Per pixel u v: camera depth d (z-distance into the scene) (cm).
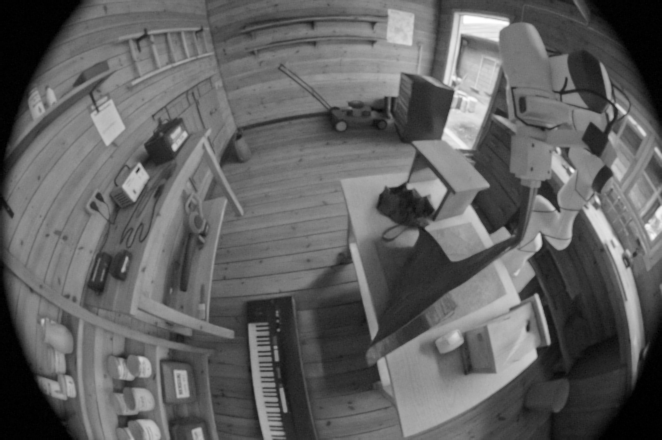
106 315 41.2
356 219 76.6
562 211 36.8
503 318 37.2
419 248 52.7
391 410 76.0
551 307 79.9
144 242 49.0
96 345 26.9
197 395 66.8
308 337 106.6
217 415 67.7
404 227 73.7
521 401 55.0
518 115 15.8
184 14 72.8
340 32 182.1
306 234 152.3
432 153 69.2
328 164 205.6
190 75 125.1
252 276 131.2
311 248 144.7
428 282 41.4
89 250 39.4
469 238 69.0
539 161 16.8
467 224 73.2
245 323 110.4
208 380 75.7
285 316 105.9
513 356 29.9
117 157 59.8
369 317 95.6
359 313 115.3
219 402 74.3
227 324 108.9
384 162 206.6
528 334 32.2
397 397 38.8
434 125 206.1
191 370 74.8
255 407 76.3
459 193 57.0
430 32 178.7
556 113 9.5
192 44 109.8
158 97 88.0
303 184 187.2
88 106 26.4
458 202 67.1
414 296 42.0
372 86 259.0
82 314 18.5
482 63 355.4
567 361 47.3
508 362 29.3
